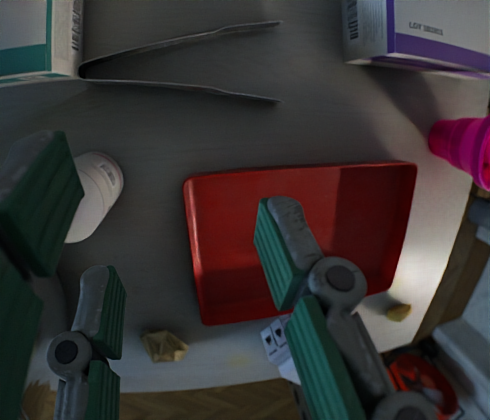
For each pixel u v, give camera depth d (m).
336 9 0.217
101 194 0.184
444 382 1.692
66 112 0.216
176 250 0.291
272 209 0.080
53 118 0.215
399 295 0.392
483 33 0.168
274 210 0.079
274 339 0.337
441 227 0.352
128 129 0.234
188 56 0.218
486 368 1.544
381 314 0.401
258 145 0.261
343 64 0.241
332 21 0.222
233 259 0.305
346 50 0.229
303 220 0.079
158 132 0.240
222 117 0.245
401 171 0.293
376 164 0.258
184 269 0.302
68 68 0.176
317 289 0.060
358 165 0.254
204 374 0.384
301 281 0.067
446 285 1.844
